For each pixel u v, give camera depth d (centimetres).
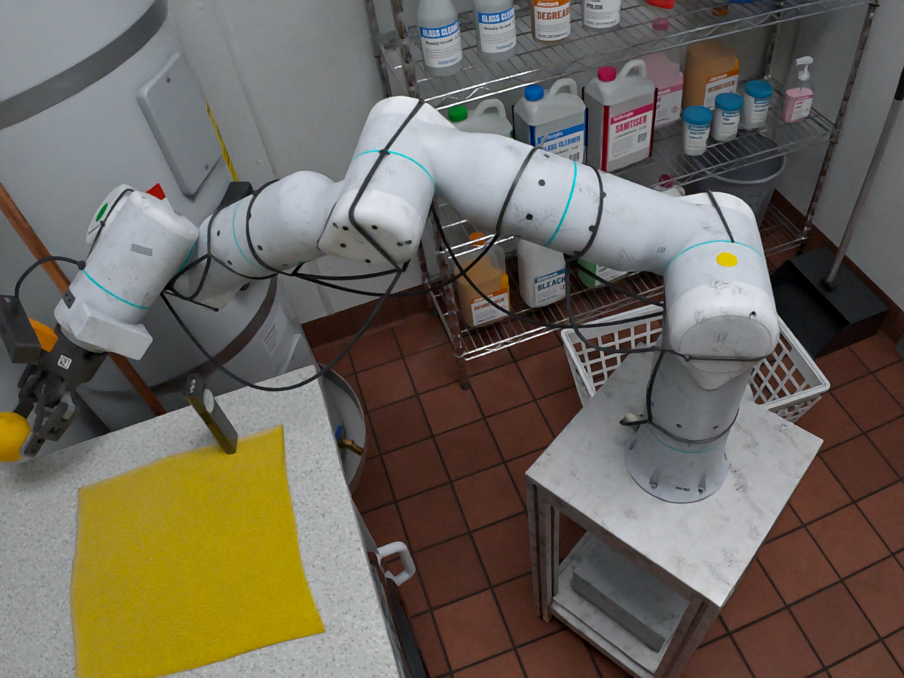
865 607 150.6
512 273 228.7
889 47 162.4
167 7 104.5
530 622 159.4
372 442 197.6
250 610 77.5
